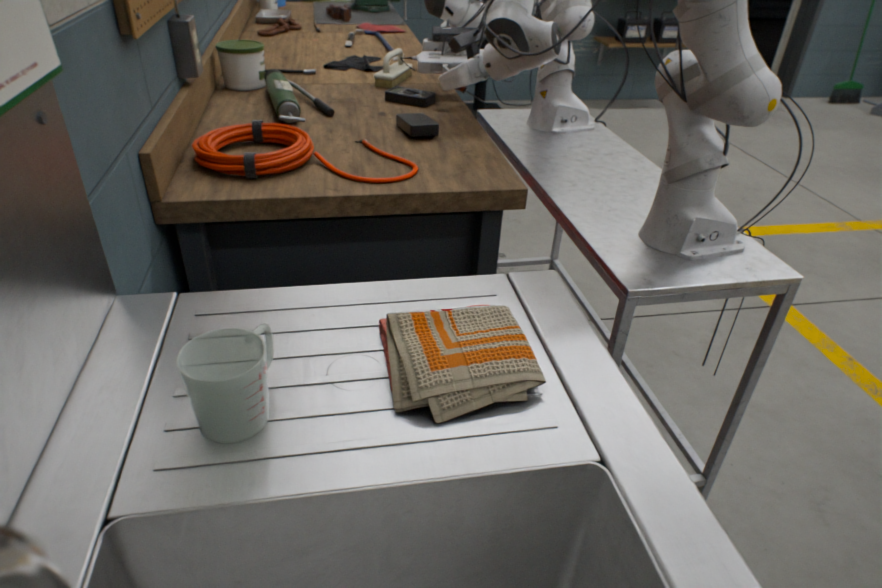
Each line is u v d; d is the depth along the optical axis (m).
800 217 3.286
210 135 1.254
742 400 1.416
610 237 1.345
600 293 2.555
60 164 0.671
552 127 1.936
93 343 0.732
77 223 0.705
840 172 3.896
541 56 1.349
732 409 1.448
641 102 5.104
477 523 0.625
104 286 0.776
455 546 0.638
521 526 0.641
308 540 0.591
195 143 1.208
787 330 2.385
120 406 0.646
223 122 1.443
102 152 0.859
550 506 0.632
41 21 0.589
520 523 0.638
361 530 0.597
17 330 0.558
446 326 0.719
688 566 0.516
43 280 0.614
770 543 1.573
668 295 1.190
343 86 1.758
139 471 0.579
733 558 0.524
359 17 2.735
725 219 1.279
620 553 0.575
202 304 0.815
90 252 0.738
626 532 0.562
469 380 0.663
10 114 0.570
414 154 1.317
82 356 0.695
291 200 1.109
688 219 1.249
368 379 0.702
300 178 1.180
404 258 1.307
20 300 0.566
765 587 1.469
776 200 3.469
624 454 0.619
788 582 1.483
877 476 1.777
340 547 0.605
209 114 1.489
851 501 1.697
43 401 0.598
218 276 1.250
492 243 1.271
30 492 0.551
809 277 2.743
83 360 0.697
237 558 0.586
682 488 0.586
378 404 0.666
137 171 1.013
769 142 4.349
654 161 3.922
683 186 1.230
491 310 0.743
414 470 0.594
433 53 1.644
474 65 1.441
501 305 0.772
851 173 3.889
